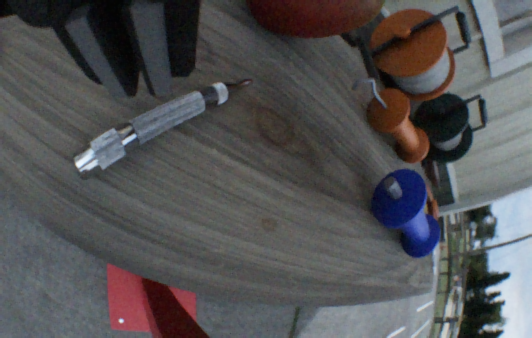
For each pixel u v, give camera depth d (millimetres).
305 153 170
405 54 306
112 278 623
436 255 4886
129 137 80
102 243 72
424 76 298
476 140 621
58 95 67
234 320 898
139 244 83
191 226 101
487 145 602
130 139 81
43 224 55
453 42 357
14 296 260
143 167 93
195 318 781
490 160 659
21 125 50
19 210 408
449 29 338
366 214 213
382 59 354
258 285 115
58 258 496
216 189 115
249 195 128
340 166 199
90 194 73
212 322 831
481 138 594
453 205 1063
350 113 248
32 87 55
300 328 1121
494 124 492
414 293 306
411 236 220
